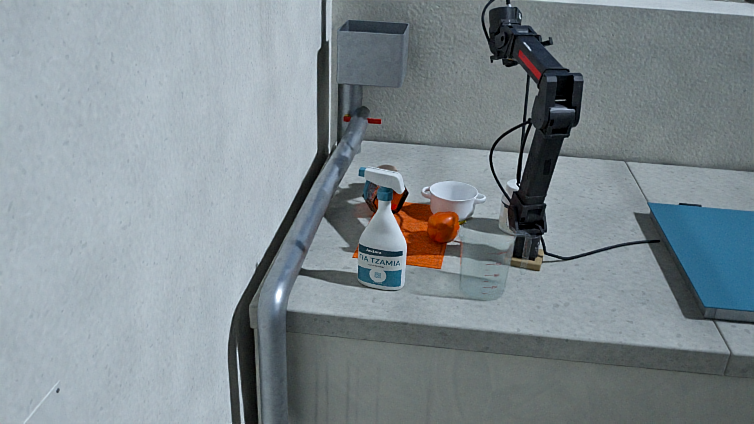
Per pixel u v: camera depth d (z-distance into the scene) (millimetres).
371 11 2255
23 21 663
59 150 748
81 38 771
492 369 1477
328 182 1857
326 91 2313
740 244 1725
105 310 886
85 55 783
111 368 916
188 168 1133
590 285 1587
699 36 2167
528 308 1490
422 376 1506
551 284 1585
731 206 2032
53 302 761
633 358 1401
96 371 875
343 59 2089
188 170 1134
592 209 1970
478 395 1510
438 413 1543
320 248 1695
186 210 1141
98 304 866
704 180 2211
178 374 1167
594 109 2303
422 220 1856
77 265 807
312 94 2086
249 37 1402
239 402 1566
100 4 805
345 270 1604
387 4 2240
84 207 812
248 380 1630
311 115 2099
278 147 1725
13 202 674
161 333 1078
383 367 1508
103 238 865
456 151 2356
